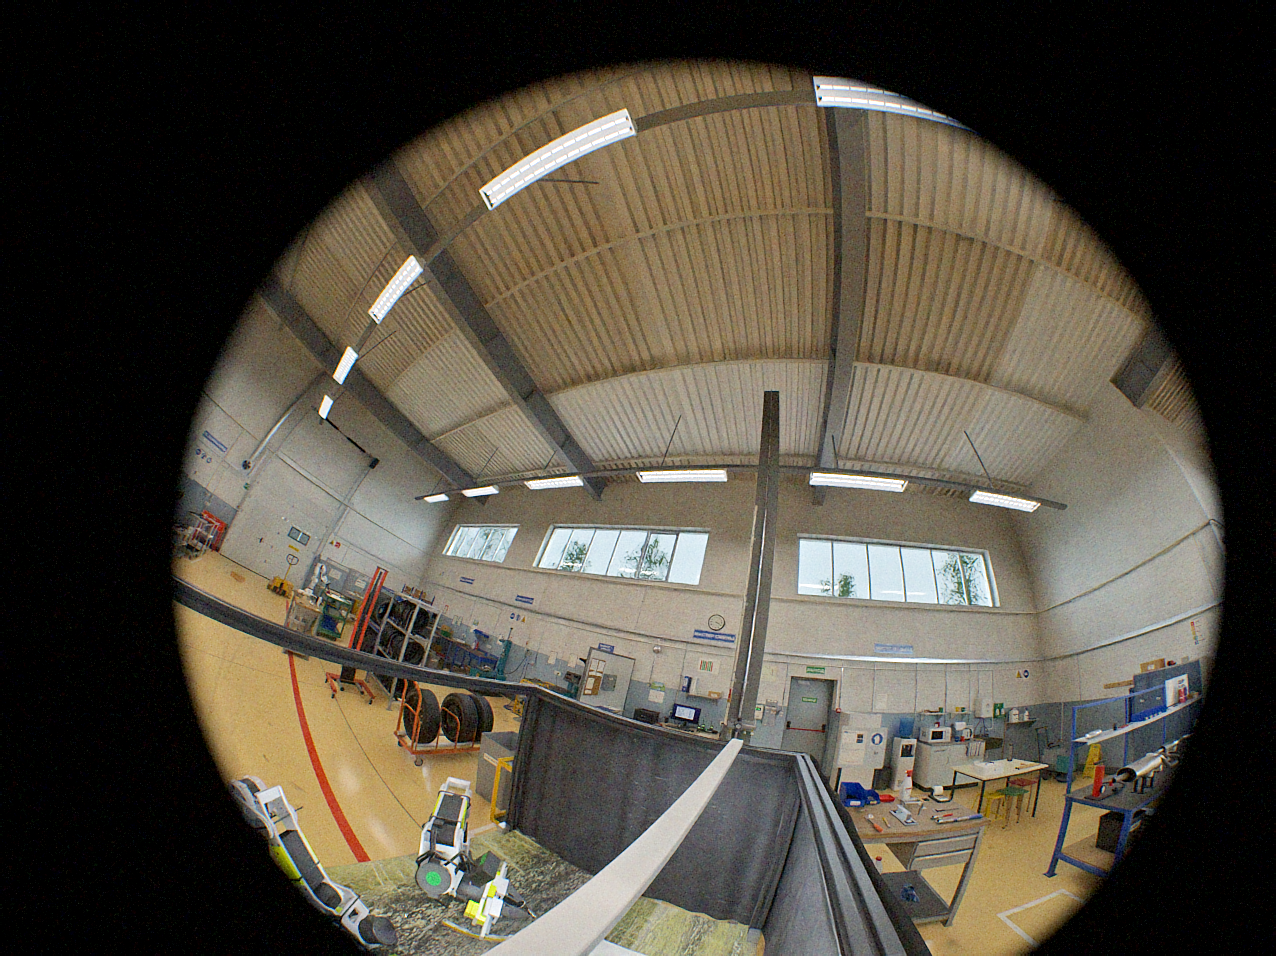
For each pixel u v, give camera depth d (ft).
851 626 16.390
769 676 16.193
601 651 14.316
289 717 2.511
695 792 1.123
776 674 16.166
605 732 2.925
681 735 2.588
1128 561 5.072
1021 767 5.139
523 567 24.470
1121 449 4.731
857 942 0.213
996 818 4.733
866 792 5.101
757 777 2.344
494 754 6.005
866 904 0.344
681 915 1.562
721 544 21.045
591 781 2.653
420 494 27.435
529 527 26.800
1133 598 4.583
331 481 15.469
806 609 17.565
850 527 19.428
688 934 1.277
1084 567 8.490
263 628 0.537
